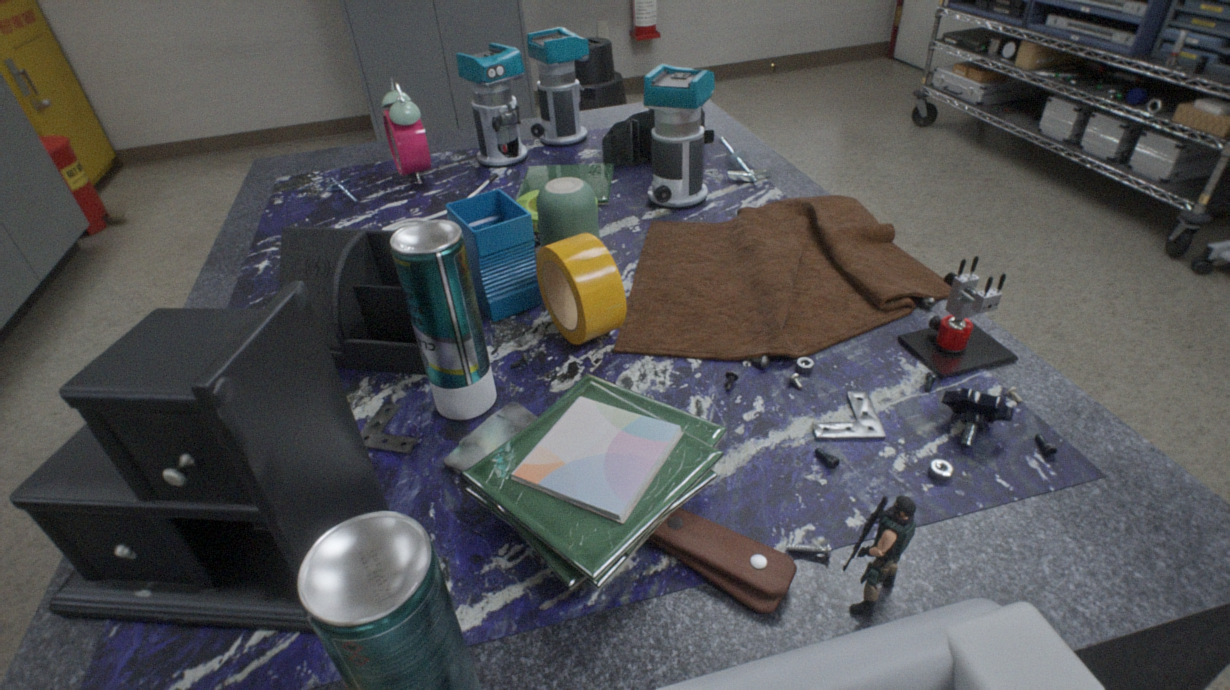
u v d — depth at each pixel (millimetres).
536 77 4139
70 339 2435
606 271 679
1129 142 2507
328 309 743
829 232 848
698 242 896
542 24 3973
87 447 486
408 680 317
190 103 3768
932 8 4101
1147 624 447
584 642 464
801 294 781
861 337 715
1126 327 2079
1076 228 2582
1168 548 491
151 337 423
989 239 2560
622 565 510
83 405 386
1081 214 2667
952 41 3207
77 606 499
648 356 713
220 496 429
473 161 1198
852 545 512
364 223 1023
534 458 526
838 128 3593
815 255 849
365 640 290
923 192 2916
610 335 748
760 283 781
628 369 698
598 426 549
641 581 498
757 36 4323
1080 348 2014
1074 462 560
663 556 514
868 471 567
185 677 462
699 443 531
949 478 555
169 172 3749
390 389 698
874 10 4411
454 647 340
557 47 1127
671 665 447
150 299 2628
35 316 2583
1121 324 2092
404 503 574
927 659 310
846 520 529
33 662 480
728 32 4264
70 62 3526
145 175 3736
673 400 655
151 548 475
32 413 2106
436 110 3670
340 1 3270
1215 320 2077
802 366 670
